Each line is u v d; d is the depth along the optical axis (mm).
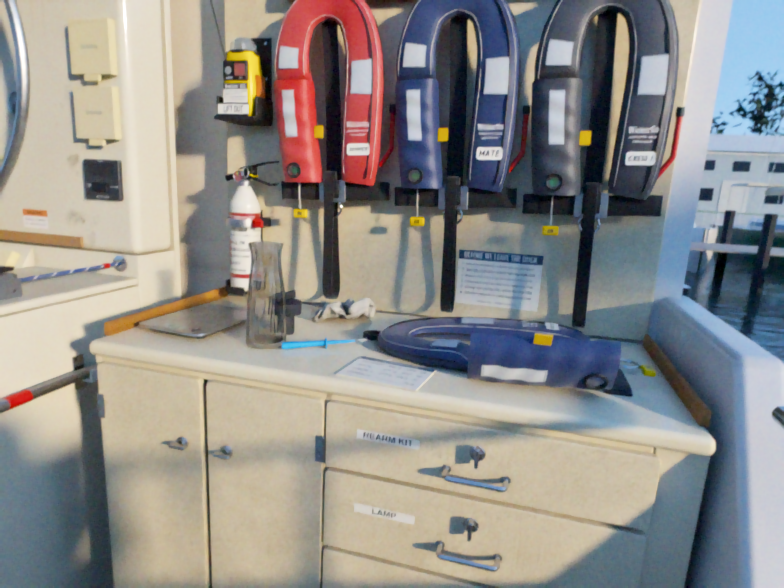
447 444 805
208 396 915
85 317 1149
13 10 1113
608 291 1146
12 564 1038
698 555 776
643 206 1045
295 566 935
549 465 766
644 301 1129
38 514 1085
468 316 1245
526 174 1146
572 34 988
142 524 1020
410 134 1096
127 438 987
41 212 1341
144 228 1297
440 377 874
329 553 908
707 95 1040
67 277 1246
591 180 1069
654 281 1116
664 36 951
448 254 1148
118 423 986
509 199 1118
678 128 996
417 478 831
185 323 1054
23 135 1182
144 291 1320
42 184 1323
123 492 1018
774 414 641
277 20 1234
